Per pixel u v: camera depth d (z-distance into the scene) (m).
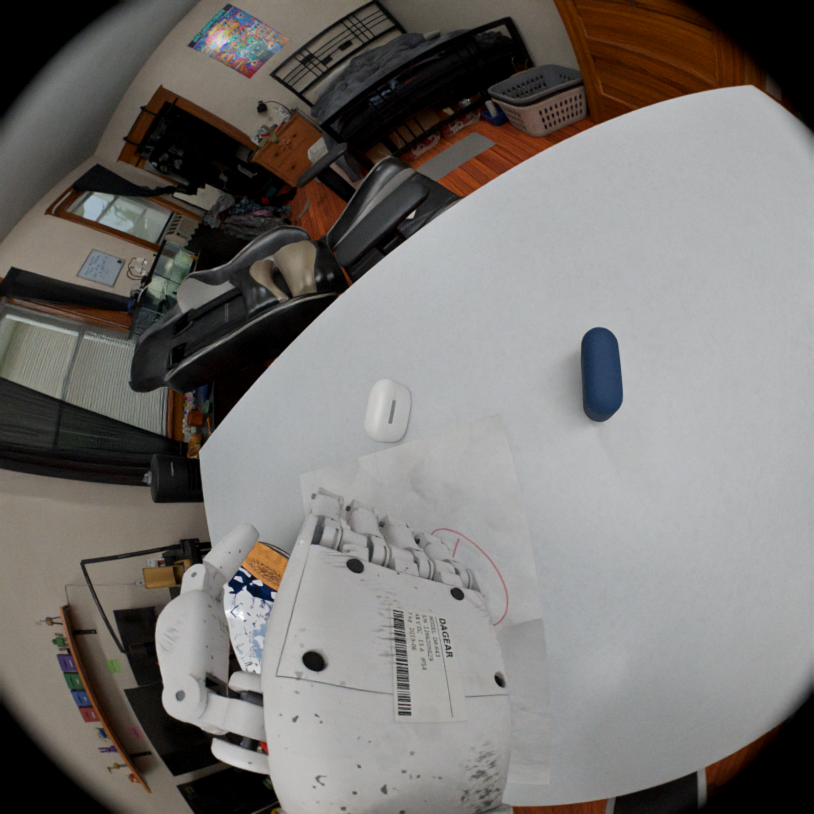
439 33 0.976
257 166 2.722
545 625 0.168
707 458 0.126
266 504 0.380
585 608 0.155
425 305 0.276
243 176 2.602
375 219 0.530
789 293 0.074
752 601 0.071
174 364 0.764
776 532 0.074
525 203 0.228
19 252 0.528
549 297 0.209
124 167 1.448
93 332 1.153
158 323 0.844
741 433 0.110
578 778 0.084
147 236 1.709
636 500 0.153
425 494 0.246
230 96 1.446
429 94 1.040
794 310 0.072
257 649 0.272
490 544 0.207
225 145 2.144
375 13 0.952
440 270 0.272
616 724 0.100
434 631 0.069
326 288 0.810
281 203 2.643
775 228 0.070
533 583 0.182
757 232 0.087
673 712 0.073
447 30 0.938
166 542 1.153
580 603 0.158
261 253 0.905
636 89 0.414
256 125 1.911
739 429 0.111
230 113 1.636
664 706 0.082
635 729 0.086
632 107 0.527
